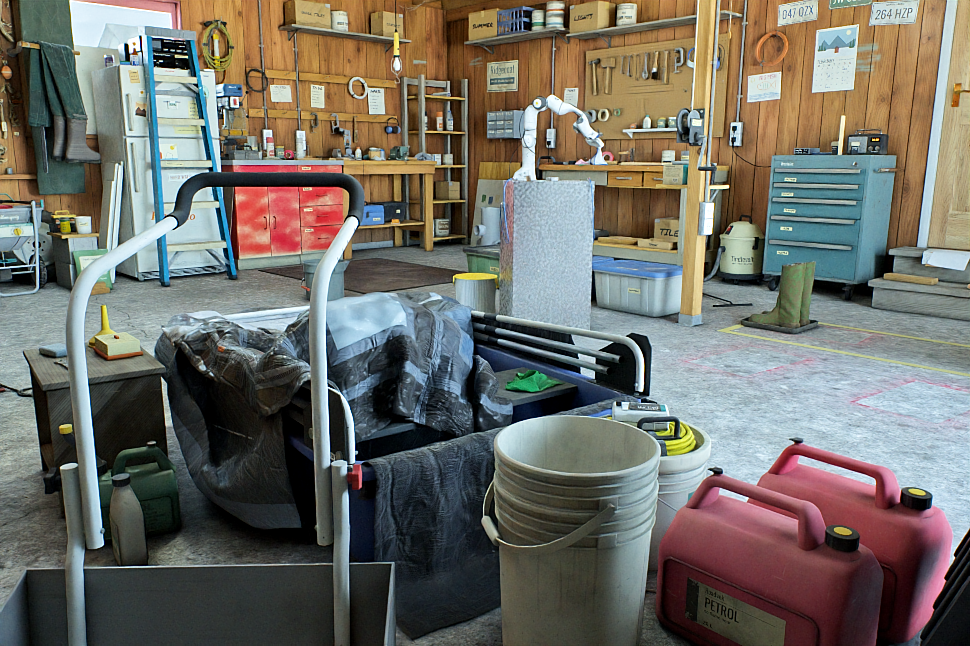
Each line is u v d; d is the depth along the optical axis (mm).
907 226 5315
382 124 8063
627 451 1492
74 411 1166
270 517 1859
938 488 2240
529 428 1516
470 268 5836
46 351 2212
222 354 2116
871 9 5288
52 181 5855
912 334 4230
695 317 4426
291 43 7226
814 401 3046
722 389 3202
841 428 2740
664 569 1530
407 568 1685
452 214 8826
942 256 4885
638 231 6968
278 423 1803
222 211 5973
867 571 1373
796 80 5732
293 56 7260
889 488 1563
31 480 2274
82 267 5447
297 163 6745
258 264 6704
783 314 4310
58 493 2024
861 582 1354
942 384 3284
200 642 1235
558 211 4084
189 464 2058
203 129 5934
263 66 7052
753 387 3231
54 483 1188
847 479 1699
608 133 7026
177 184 5986
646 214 6879
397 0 8040
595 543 1284
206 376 2136
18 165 5859
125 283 5863
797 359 3689
